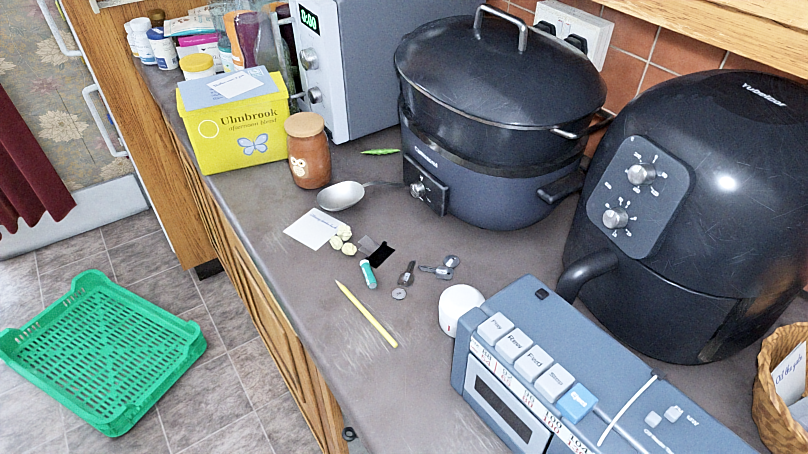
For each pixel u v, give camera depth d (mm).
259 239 833
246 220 867
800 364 600
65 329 1791
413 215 874
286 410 1575
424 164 829
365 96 977
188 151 1054
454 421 602
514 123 662
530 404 488
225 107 883
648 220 539
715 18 435
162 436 1517
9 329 1693
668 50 779
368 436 592
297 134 844
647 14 484
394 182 931
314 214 877
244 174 964
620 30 835
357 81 947
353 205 895
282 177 956
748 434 588
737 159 481
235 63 1124
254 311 1390
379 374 648
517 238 830
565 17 874
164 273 2000
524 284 571
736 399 620
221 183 944
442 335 691
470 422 600
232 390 1626
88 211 2134
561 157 741
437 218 868
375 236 836
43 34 1715
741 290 529
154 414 1568
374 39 915
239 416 1561
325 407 984
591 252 656
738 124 496
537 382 470
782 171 470
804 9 340
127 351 1722
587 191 649
